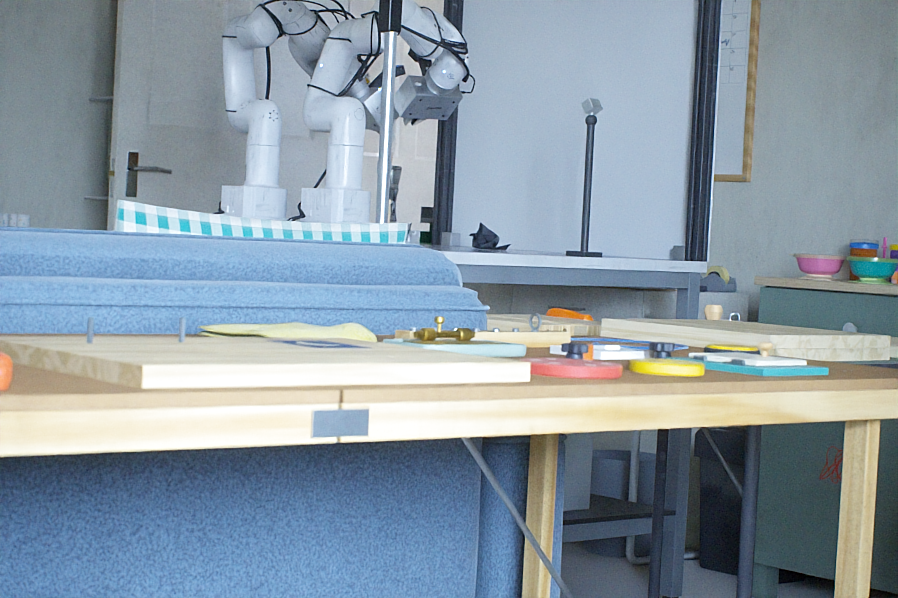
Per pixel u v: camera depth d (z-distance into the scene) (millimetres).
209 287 2257
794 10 5093
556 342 2320
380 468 2425
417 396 1633
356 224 2612
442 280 2557
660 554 3502
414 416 1633
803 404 1969
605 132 4739
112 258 2226
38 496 2113
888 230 4841
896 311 4284
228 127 6388
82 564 2153
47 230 2248
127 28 6114
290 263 2391
